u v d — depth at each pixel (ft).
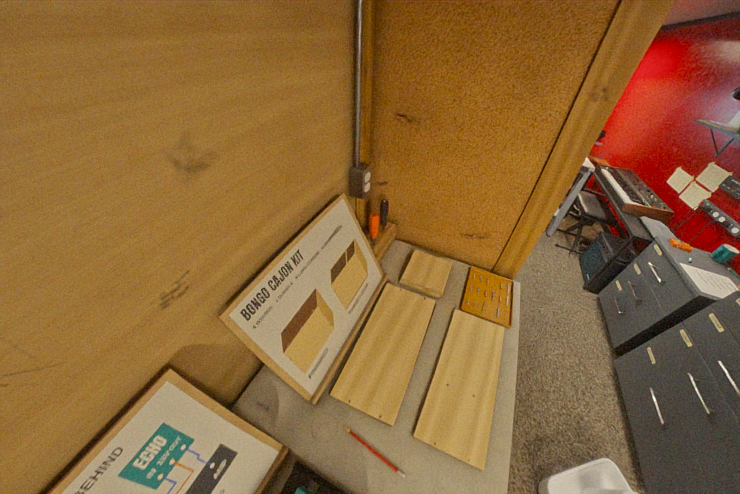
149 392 0.956
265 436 1.406
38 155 0.535
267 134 1.344
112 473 0.801
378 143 2.647
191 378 1.305
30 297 0.591
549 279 6.101
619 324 4.498
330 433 1.613
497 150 2.134
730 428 2.181
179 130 0.884
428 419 1.677
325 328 1.963
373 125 2.539
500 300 2.530
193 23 0.775
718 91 4.560
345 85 1.880
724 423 2.248
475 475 1.432
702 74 5.067
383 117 2.437
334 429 1.635
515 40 1.575
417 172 2.657
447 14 1.657
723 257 3.553
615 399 3.837
